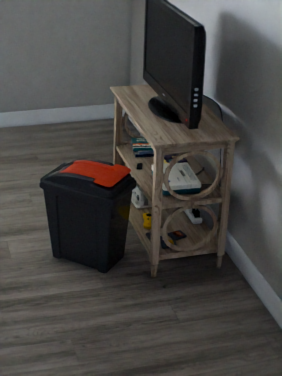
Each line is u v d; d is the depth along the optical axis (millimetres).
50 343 3195
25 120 5419
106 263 3682
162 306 3474
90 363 3084
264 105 3318
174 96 3541
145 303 3492
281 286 3325
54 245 3790
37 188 4534
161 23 3617
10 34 5114
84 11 5192
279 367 3083
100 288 3593
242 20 3445
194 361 3115
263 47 3259
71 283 3623
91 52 5345
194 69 3250
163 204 3513
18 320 3334
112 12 5254
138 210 4057
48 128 5406
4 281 3615
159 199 3485
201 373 3044
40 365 3058
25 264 3762
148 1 3788
